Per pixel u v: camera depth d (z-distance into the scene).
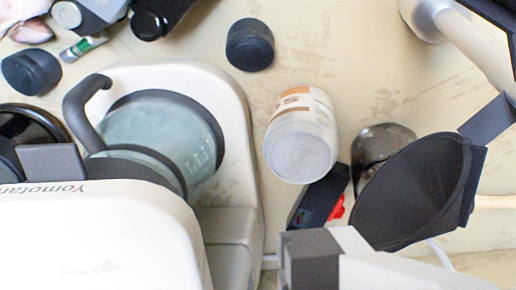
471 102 0.527
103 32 0.488
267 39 0.474
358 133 0.547
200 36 0.496
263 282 0.623
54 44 0.503
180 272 0.296
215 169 0.526
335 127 0.456
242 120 0.502
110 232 0.282
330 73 0.513
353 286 0.083
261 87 0.522
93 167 0.339
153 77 0.479
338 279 0.085
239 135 0.509
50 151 0.299
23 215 0.277
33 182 0.310
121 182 0.290
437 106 0.530
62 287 0.304
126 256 0.291
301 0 0.477
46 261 0.294
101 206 0.274
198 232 0.304
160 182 0.357
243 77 0.517
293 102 0.462
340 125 0.543
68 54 0.494
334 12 0.482
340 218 0.590
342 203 0.566
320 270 0.085
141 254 0.290
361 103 0.529
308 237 0.093
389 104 0.529
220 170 0.530
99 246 0.287
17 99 0.534
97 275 0.298
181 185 0.413
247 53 0.474
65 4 0.420
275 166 0.435
